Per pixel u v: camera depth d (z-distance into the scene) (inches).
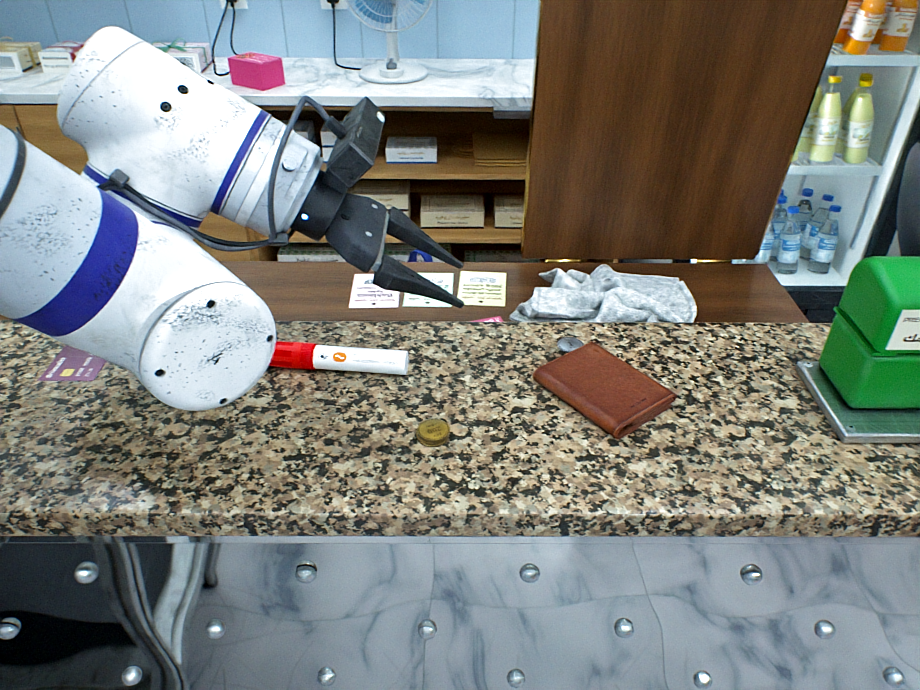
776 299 44.03
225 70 87.69
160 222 22.46
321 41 92.36
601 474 23.40
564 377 26.59
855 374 24.86
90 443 24.42
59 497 22.39
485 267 47.09
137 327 17.96
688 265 47.54
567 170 43.28
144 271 17.72
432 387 27.10
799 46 38.26
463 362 28.43
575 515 22.08
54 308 16.65
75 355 28.55
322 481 23.05
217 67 88.85
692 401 26.53
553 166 43.09
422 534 22.51
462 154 92.20
